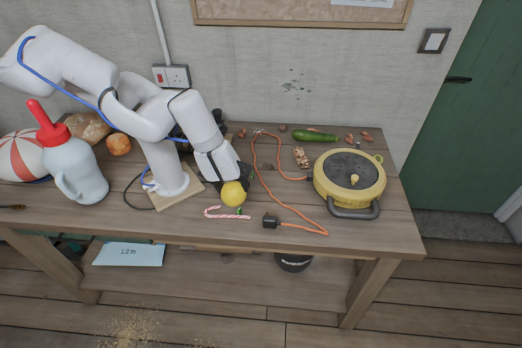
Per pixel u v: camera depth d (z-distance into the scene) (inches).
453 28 36.96
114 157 43.55
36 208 36.42
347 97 45.42
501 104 53.38
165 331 55.81
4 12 40.89
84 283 54.19
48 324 56.88
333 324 56.49
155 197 37.06
